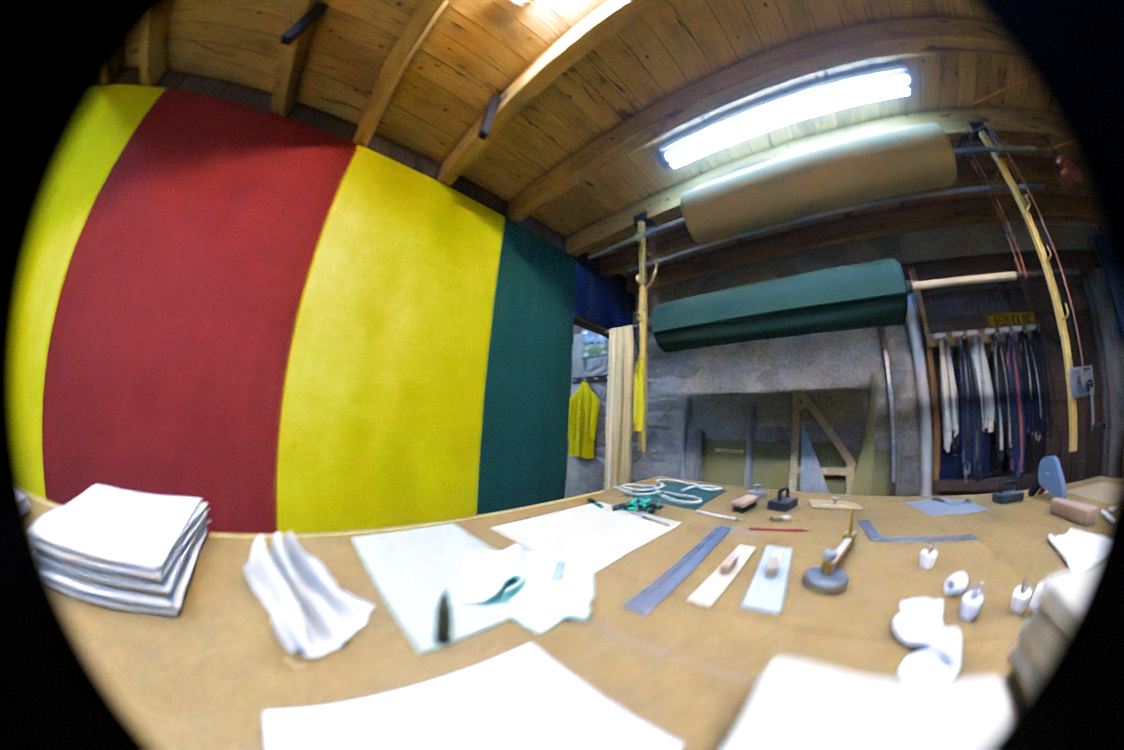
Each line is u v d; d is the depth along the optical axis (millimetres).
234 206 903
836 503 855
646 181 1957
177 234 701
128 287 533
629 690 230
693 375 2887
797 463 2060
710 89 1082
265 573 276
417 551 515
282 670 161
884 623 236
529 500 2154
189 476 757
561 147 1704
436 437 1686
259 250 1027
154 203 565
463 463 1797
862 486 1633
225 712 76
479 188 2070
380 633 274
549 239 2596
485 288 2002
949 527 434
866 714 93
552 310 2466
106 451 434
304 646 194
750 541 628
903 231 1570
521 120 1494
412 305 1620
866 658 191
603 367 3717
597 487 3508
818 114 1119
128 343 557
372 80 1095
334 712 142
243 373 995
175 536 200
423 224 1677
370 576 398
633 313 3422
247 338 1016
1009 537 244
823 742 87
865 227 1768
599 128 1541
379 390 1481
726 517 814
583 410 3709
